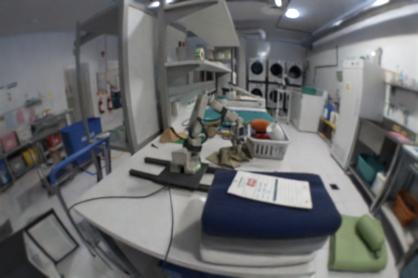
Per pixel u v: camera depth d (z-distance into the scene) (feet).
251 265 0.762
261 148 2.121
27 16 2.817
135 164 2.091
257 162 2.073
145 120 2.853
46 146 7.514
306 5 6.698
